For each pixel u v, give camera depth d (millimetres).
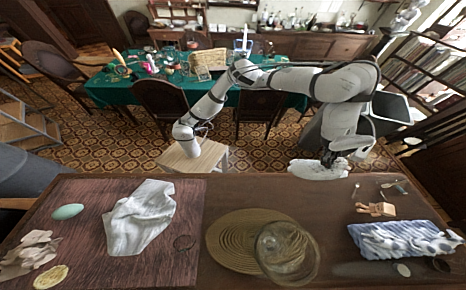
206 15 2672
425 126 1653
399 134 1945
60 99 2408
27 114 2157
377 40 2779
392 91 2178
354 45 2728
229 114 2329
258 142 1983
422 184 1667
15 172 1083
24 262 458
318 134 1481
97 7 2494
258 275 488
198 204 618
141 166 1687
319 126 1393
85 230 545
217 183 687
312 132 1495
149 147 1862
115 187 651
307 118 2338
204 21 2724
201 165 942
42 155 1730
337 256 529
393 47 2510
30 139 1796
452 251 518
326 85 287
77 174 689
